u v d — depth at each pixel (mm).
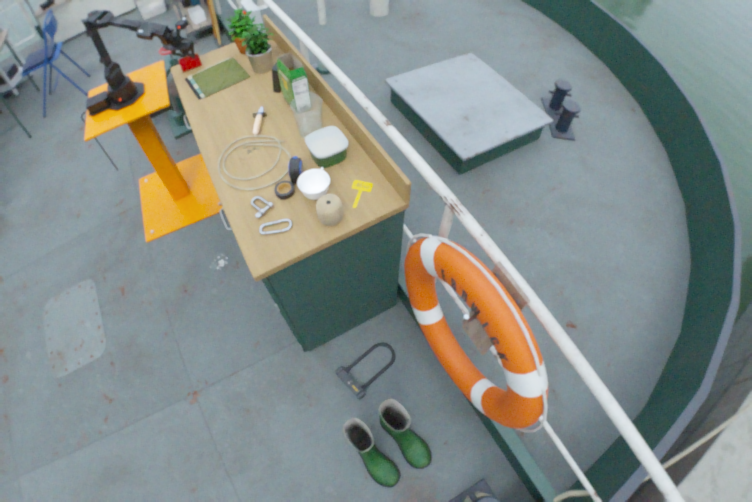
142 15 3530
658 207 2234
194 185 2303
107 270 2016
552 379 1718
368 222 1154
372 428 1625
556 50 3124
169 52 2140
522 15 3450
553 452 1547
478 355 1789
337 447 1583
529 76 2890
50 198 2306
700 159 2090
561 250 2073
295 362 1775
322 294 1407
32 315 1859
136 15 3678
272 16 3412
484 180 2321
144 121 1740
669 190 2310
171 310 1899
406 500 1467
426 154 2427
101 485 1436
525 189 2289
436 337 1319
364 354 1778
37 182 2393
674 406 1327
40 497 1365
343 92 2750
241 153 1300
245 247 1109
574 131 2568
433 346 1344
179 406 1653
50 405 1608
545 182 2320
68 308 1887
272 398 1688
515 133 2266
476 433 1605
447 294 1949
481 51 3057
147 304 1914
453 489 1486
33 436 1516
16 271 2008
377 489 1492
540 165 2391
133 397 1663
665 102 2438
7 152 2597
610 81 2919
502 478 1501
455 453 1564
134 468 1492
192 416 1633
